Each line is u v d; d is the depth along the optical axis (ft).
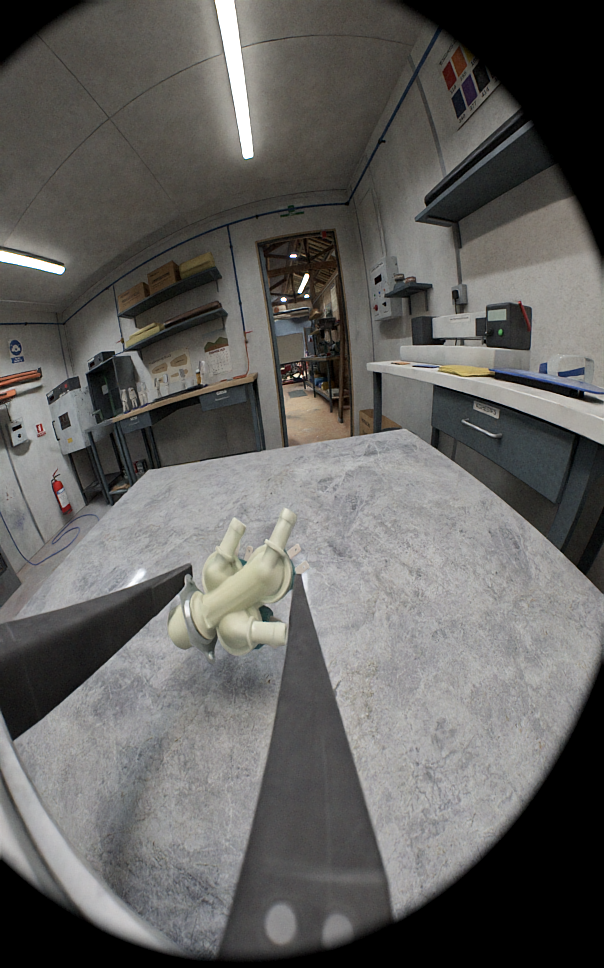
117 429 6.845
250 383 5.533
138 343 6.617
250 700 0.418
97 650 0.213
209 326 7.016
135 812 0.196
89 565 0.973
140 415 6.223
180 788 0.252
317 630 0.540
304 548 0.840
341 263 5.624
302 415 13.195
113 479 8.726
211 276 6.042
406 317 3.888
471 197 1.067
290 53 1.144
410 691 0.307
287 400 18.539
